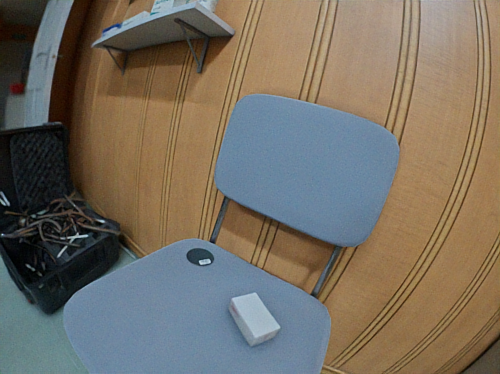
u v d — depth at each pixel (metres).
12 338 0.264
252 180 0.461
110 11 0.835
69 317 0.202
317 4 0.371
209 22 0.426
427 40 0.267
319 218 0.398
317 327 0.320
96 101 0.983
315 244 0.507
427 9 0.235
